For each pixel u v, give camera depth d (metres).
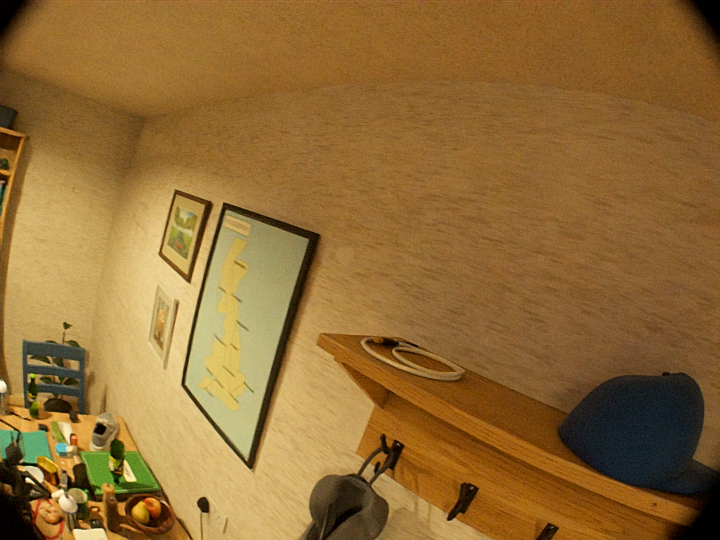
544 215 0.549
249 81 1.069
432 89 0.730
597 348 0.461
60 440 1.119
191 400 1.119
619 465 0.259
